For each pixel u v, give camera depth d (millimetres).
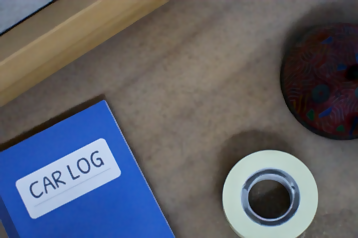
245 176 441
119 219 451
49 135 465
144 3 468
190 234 455
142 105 475
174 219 458
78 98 478
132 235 449
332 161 461
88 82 480
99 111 467
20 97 480
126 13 465
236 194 439
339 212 454
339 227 452
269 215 456
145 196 454
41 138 465
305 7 485
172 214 459
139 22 487
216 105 473
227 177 441
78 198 455
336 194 457
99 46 485
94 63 483
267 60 478
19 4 413
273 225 443
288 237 432
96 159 460
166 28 486
